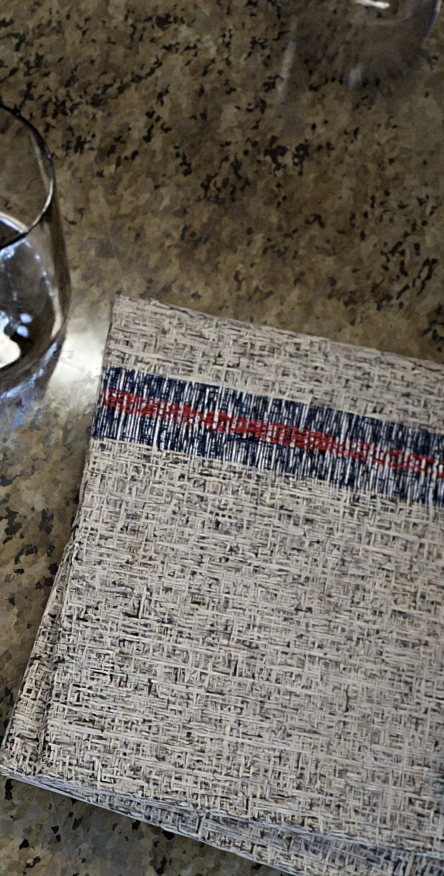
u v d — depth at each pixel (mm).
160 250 772
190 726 697
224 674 703
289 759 695
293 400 730
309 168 784
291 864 694
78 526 714
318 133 789
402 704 702
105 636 704
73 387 755
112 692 699
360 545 717
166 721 697
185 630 707
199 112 790
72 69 793
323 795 692
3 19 799
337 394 730
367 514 721
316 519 719
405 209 781
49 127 786
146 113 789
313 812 690
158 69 795
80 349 760
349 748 698
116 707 698
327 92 795
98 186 779
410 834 690
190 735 697
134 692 700
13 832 710
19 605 732
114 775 691
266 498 721
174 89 792
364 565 716
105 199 777
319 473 724
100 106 789
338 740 699
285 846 696
